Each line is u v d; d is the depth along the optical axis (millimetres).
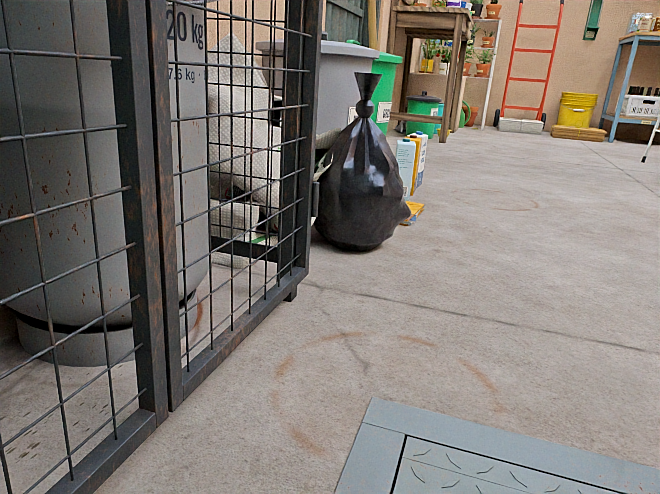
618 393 677
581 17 4310
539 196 1862
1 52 280
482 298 945
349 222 1069
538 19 4413
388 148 1095
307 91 754
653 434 600
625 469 537
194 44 606
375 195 1042
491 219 1500
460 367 712
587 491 504
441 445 557
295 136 737
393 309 875
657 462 555
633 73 4317
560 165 2649
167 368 488
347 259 1095
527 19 4440
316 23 719
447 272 1061
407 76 3863
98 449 426
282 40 1285
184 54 589
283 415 588
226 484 485
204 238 709
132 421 462
